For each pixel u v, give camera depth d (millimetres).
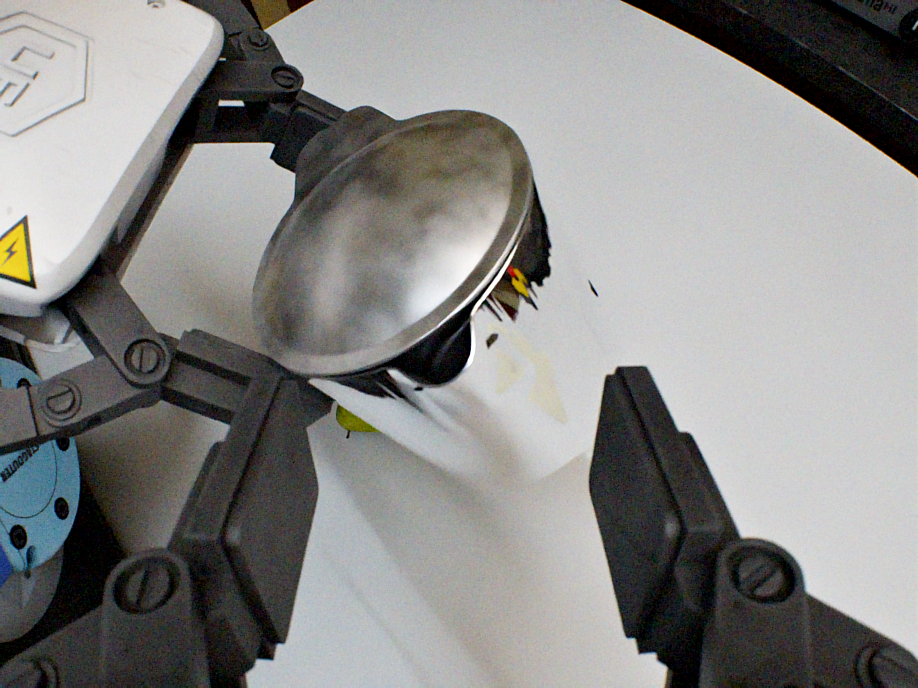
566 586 329
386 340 108
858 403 349
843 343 369
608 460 100
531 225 109
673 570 73
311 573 349
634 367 99
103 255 146
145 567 70
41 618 315
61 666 59
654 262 414
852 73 488
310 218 132
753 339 379
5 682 55
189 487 383
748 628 58
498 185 113
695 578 71
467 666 315
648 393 92
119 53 122
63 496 218
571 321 129
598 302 154
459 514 355
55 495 213
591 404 149
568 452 156
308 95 162
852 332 371
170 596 66
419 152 125
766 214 421
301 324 120
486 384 115
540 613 324
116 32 123
